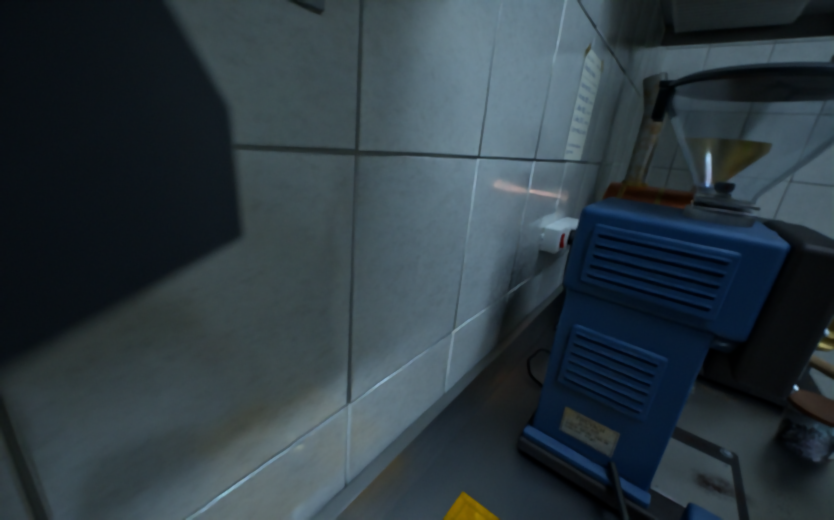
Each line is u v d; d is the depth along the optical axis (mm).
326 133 241
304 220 246
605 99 864
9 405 150
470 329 555
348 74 242
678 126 1535
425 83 309
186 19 162
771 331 352
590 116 785
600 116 869
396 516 449
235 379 236
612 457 490
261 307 237
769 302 352
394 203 320
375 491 402
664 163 1592
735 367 383
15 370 148
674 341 414
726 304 372
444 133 353
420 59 295
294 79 212
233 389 236
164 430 206
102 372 174
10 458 155
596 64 712
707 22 1147
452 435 565
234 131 192
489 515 461
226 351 225
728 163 803
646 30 1041
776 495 534
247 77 190
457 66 340
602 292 448
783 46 1300
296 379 281
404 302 378
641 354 435
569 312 486
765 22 1102
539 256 767
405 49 279
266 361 252
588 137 830
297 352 274
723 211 398
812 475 577
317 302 277
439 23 302
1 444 151
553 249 727
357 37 240
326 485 354
